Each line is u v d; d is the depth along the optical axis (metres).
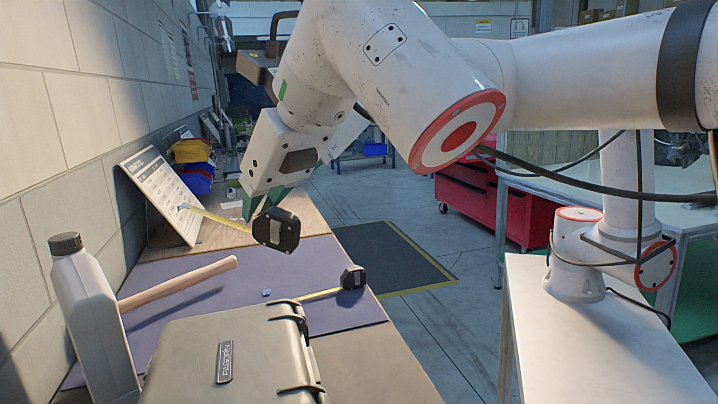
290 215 0.486
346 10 0.285
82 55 0.985
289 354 0.536
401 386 0.626
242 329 0.598
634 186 0.778
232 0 10.048
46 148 0.748
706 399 0.679
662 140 2.341
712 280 2.172
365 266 3.084
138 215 1.276
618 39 0.251
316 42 0.315
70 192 0.822
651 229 0.804
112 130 1.134
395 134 0.270
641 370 0.753
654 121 0.253
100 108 1.061
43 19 0.805
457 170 3.695
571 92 0.273
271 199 0.505
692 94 0.223
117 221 1.077
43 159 0.732
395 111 0.262
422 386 0.624
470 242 3.454
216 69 6.712
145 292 0.840
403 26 0.268
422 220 4.071
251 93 10.169
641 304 0.955
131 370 0.592
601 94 0.260
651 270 0.824
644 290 0.834
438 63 0.253
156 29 2.001
